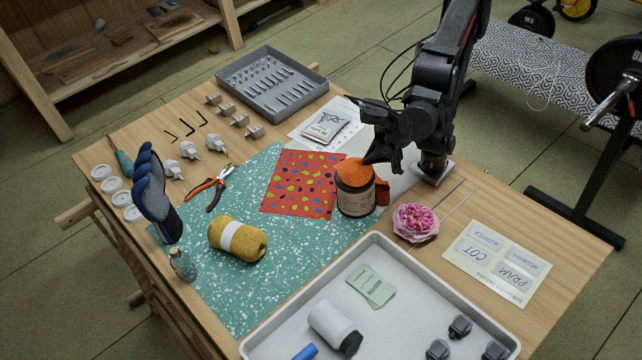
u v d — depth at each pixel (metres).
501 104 2.353
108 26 2.822
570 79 1.746
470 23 0.867
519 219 0.993
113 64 2.525
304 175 1.131
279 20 3.123
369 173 0.948
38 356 1.656
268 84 1.381
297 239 1.007
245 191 1.114
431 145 0.985
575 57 1.837
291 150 1.195
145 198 0.893
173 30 2.680
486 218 1.002
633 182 1.948
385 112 0.839
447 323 0.848
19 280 1.884
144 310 1.743
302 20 3.096
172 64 2.871
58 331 1.716
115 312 1.748
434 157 1.034
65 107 2.663
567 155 2.082
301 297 0.879
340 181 0.973
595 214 1.857
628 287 1.639
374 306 0.881
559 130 2.193
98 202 1.228
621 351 1.495
